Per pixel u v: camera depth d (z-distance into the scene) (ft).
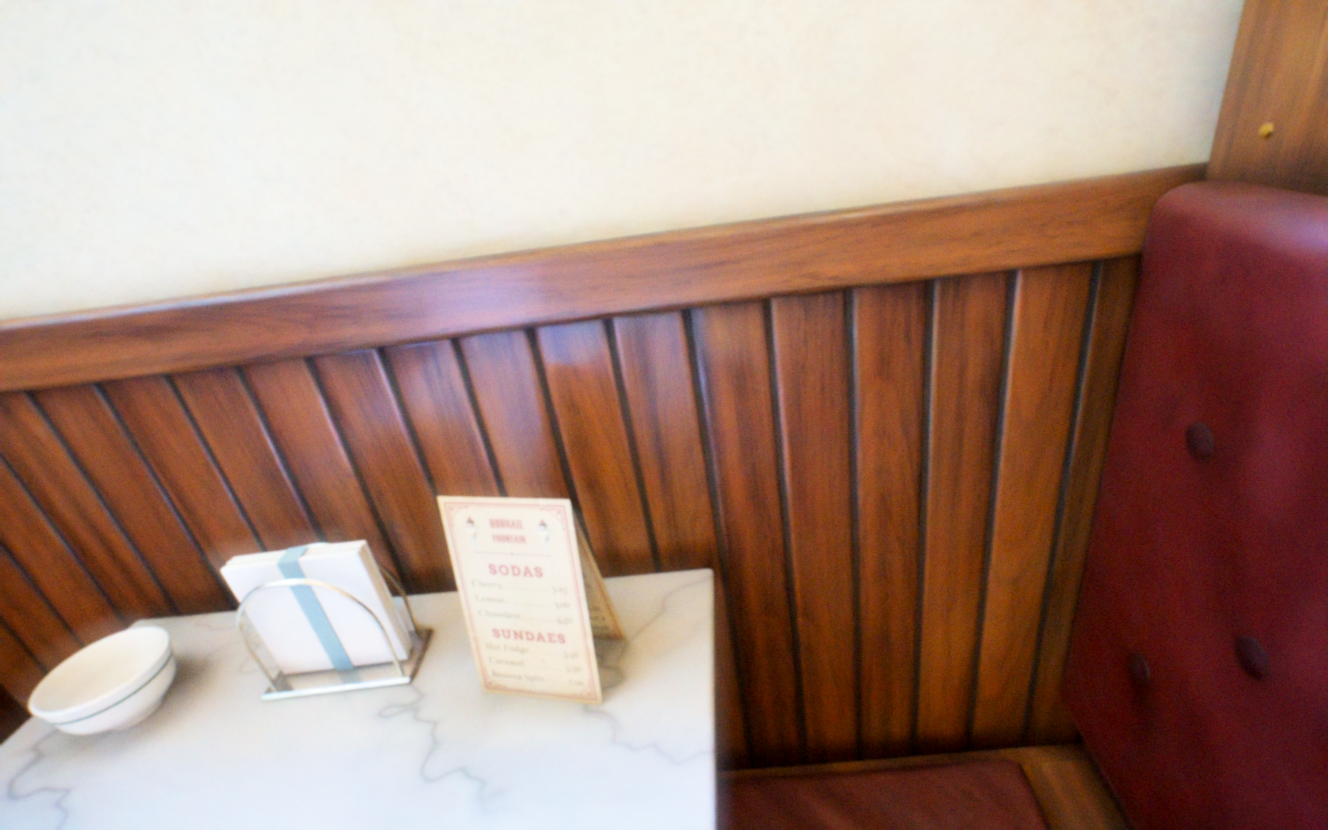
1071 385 1.798
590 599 1.684
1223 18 1.405
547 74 1.464
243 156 1.547
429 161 1.551
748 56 1.445
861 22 1.413
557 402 1.834
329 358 1.775
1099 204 1.517
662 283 1.613
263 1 1.402
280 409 1.849
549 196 1.587
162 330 1.677
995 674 2.325
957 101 1.484
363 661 1.790
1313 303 1.017
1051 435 1.871
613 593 1.968
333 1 1.401
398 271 1.614
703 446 1.901
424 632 1.893
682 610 1.867
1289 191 1.175
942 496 1.971
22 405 1.849
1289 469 1.096
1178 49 1.432
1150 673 1.566
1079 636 1.912
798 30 1.421
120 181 1.576
